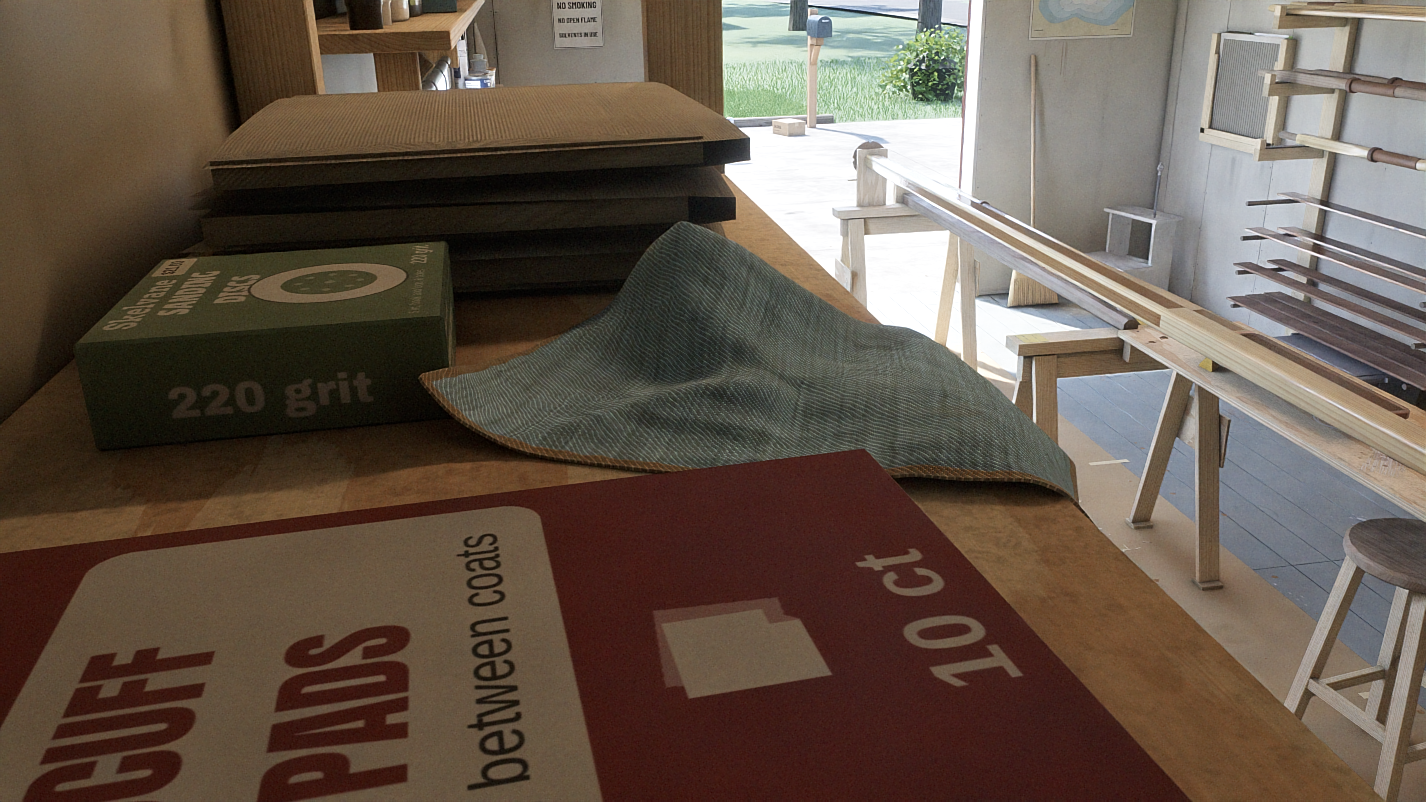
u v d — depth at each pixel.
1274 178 5.464
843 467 0.287
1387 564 2.380
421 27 1.084
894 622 0.219
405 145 0.617
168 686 0.204
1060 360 3.349
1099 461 4.368
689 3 0.935
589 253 0.622
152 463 0.427
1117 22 6.113
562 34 5.645
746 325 0.496
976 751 0.183
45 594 0.236
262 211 0.606
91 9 0.618
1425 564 2.377
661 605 0.227
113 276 0.619
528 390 0.483
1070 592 0.327
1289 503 4.006
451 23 1.151
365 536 0.257
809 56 12.948
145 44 0.704
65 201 0.562
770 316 0.513
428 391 0.434
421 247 0.557
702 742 0.187
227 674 0.208
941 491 0.391
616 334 0.532
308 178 0.592
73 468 0.424
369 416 0.454
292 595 0.233
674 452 0.420
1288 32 5.282
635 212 0.625
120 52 0.658
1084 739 0.185
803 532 0.255
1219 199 5.911
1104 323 6.004
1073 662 0.295
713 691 0.200
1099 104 6.261
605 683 0.203
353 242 0.608
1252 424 4.682
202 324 0.443
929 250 7.580
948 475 0.389
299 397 0.446
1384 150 4.752
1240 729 0.268
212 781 0.180
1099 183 6.425
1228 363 2.523
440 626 0.221
